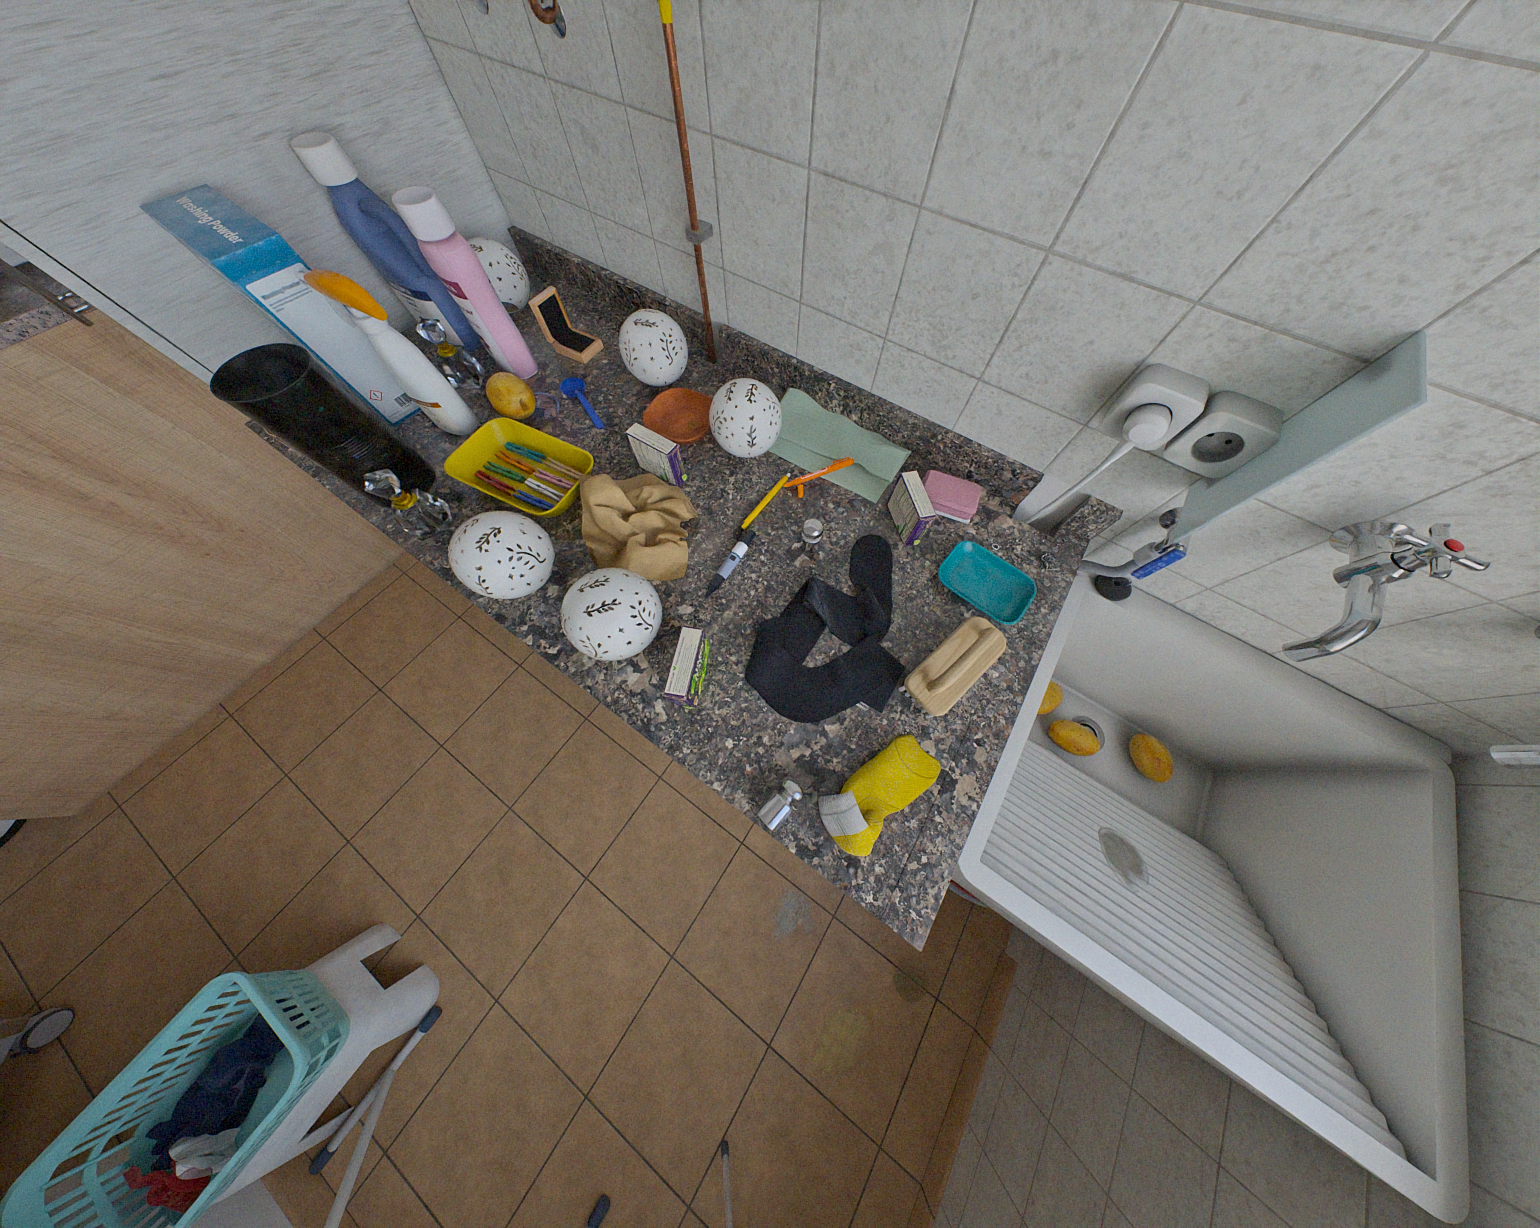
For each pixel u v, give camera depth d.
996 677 0.536
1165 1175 0.604
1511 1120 0.409
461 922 1.127
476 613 1.504
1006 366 0.524
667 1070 1.015
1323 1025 0.510
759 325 0.693
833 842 0.454
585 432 0.697
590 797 1.262
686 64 0.471
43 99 0.446
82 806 1.205
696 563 0.596
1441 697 0.532
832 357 0.660
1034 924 0.476
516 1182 0.933
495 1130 0.966
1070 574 0.604
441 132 0.702
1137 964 0.477
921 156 0.418
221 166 0.552
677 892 1.167
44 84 0.443
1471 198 0.278
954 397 0.595
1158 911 0.556
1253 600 0.575
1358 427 0.329
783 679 0.526
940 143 0.403
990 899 0.525
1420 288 0.315
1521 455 0.348
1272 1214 0.502
